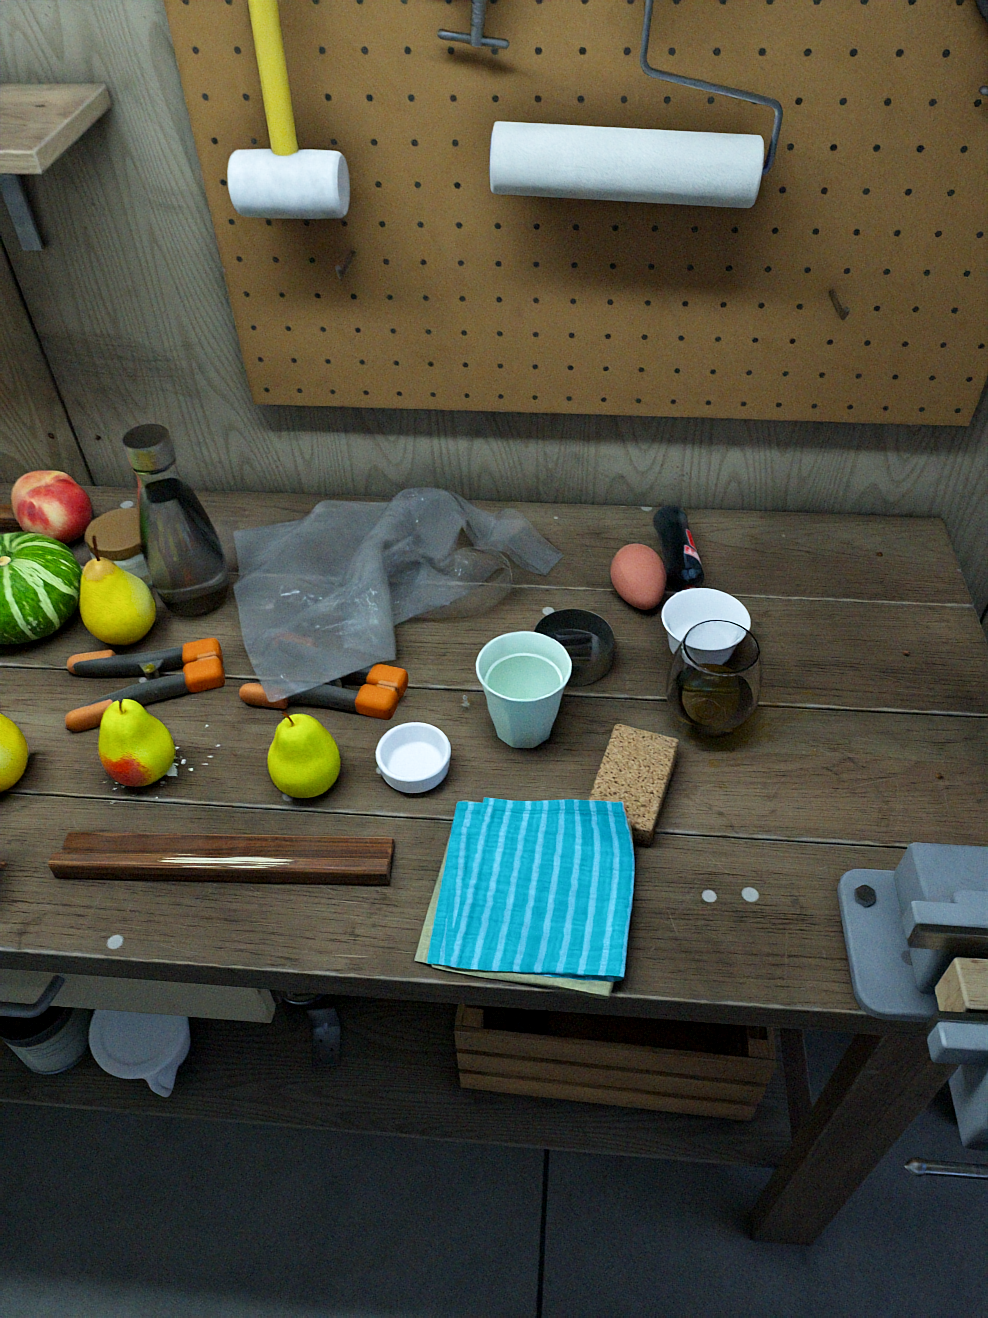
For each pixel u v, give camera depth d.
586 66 0.867
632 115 0.892
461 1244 1.456
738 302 1.010
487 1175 1.520
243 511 1.240
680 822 0.911
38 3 0.890
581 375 1.085
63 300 1.102
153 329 1.119
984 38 0.825
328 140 0.930
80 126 0.886
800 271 0.981
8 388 1.193
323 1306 1.406
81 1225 1.483
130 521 1.121
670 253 0.979
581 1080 1.326
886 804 0.920
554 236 0.977
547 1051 1.271
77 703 1.026
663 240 0.971
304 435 1.205
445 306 1.040
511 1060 1.306
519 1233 1.465
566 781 0.946
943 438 1.132
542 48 0.859
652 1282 1.418
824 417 1.096
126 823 0.922
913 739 0.971
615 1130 1.372
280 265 1.023
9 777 0.922
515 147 0.855
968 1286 1.405
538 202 0.955
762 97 0.831
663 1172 1.518
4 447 1.258
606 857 0.874
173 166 0.985
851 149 0.896
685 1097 1.332
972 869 0.788
